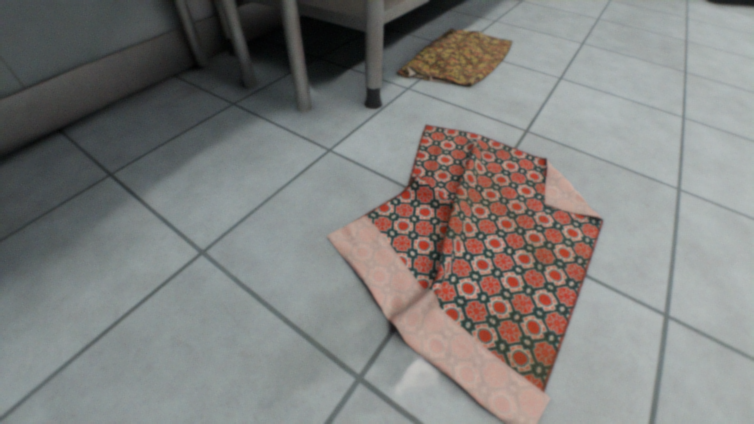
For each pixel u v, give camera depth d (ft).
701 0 4.646
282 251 1.641
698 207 1.833
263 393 1.213
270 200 1.869
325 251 1.641
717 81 2.888
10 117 2.105
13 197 1.885
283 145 2.200
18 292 1.471
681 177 2.004
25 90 2.116
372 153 2.143
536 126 2.354
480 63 2.987
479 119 2.406
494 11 3.988
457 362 1.274
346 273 1.559
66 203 1.853
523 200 1.865
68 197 1.885
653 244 1.661
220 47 3.143
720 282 1.506
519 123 2.377
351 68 2.934
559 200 1.860
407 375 1.259
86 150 2.180
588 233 1.706
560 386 1.223
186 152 2.157
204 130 2.319
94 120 2.423
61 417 1.138
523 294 1.476
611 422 1.136
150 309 1.430
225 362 1.286
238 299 1.468
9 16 1.908
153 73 2.750
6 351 1.289
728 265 1.569
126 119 2.425
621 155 2.144
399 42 3.319
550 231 1.715
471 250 1.637
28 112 2.174
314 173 2.018
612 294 1.476
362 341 1.347
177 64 2.882
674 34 3.647
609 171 2.037
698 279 1.519
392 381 1.244
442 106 2.519
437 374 1.260
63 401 1.174
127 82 2.615
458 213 1.697
